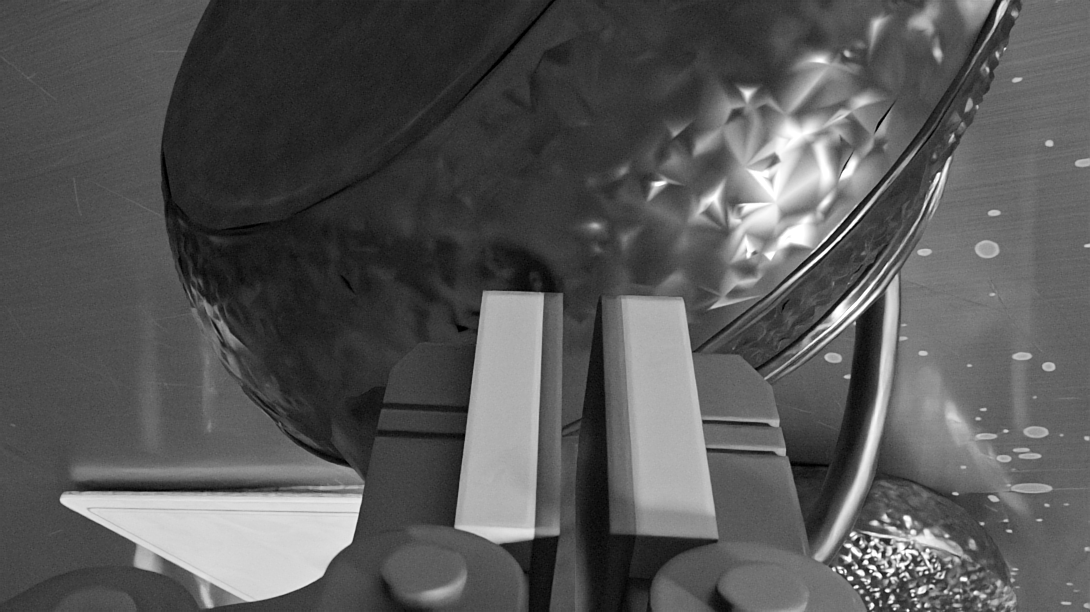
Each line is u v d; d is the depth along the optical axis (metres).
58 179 0.306
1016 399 0.303
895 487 0.352
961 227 0.243
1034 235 0.240
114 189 0.305
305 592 0.076
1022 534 0.382
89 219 0.323
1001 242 0.245
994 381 0.297
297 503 0.499
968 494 0.363
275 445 0.462
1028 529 0.378
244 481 0.515
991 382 0.298
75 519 0.649
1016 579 0.421
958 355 0.289
